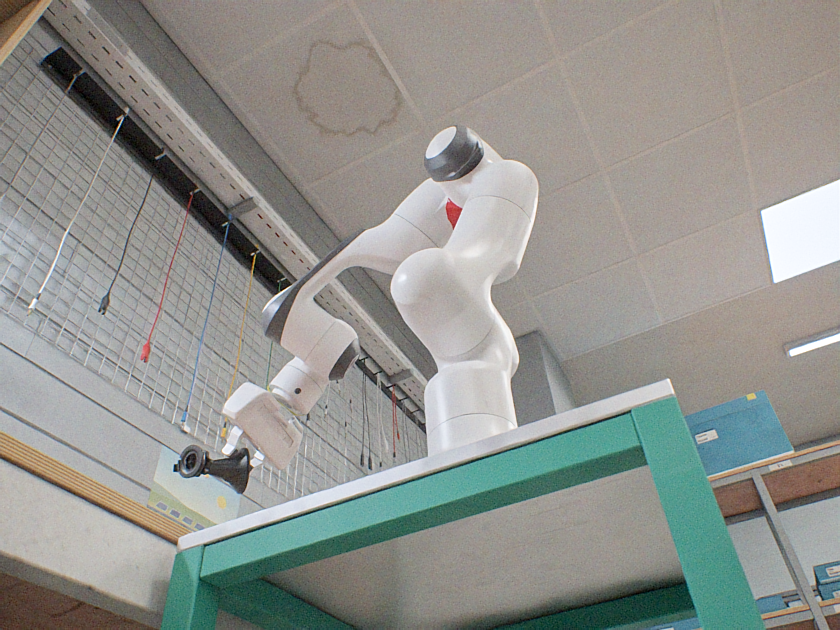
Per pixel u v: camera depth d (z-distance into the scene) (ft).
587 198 10.345
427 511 1.738
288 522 1.922
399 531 1.812
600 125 9.416
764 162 10.064
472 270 2.851
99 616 2.557
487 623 2.702
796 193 10.533
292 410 4.051
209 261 7.140
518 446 1.730
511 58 8.604
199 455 3.521
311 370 3.975
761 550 15.327
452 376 2.630
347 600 2.423
